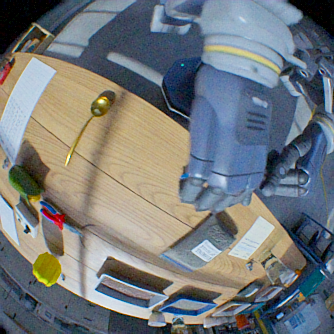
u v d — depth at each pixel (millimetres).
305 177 101
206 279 406
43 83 147
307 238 1420
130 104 213
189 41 758
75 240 301
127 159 249
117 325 1311
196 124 85
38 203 252
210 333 1592
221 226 303
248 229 344
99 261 333
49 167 228
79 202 266
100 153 238
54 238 293
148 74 877
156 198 282
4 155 177
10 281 501
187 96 778
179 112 895
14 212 245
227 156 89
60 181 244
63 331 625
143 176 264
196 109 83
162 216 298
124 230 302
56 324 643
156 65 850
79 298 1004
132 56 782
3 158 179
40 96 160
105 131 225
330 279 627
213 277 407
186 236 325
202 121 82
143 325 1559
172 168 265
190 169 100
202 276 396
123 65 809
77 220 281
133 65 824
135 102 213
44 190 243
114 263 339
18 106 142
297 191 120
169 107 908
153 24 135
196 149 91
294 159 109
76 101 191
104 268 345
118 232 302
